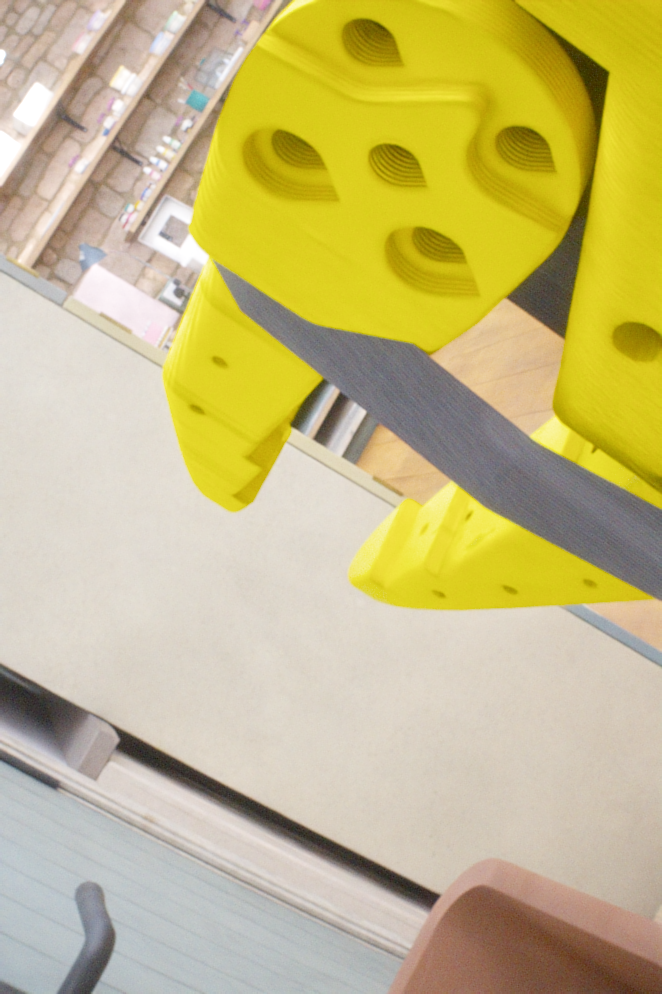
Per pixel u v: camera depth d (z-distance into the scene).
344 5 0.068
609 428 0.085
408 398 0.092
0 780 1.388
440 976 0.463
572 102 0.069
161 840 1.563
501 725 1.910
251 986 1.082
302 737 1.837
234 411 0.129
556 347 4.133
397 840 1.867
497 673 1.910
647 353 0.078
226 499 0.146
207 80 6.264
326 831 1.841
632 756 1.961
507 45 0.066
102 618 1.773
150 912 1.161
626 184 0.068
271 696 1.827
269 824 1.949
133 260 6.151
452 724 1.891
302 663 1.840
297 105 0.073
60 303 1.773
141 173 6.168
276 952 1.282
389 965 1.557
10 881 0.989
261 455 0.136
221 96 6.187
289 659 1.835
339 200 0.078
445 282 0.081
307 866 1.712
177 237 6.203
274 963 1.223
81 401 1.774
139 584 1.787
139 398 1.794
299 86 0.072
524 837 1.915
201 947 1.126
